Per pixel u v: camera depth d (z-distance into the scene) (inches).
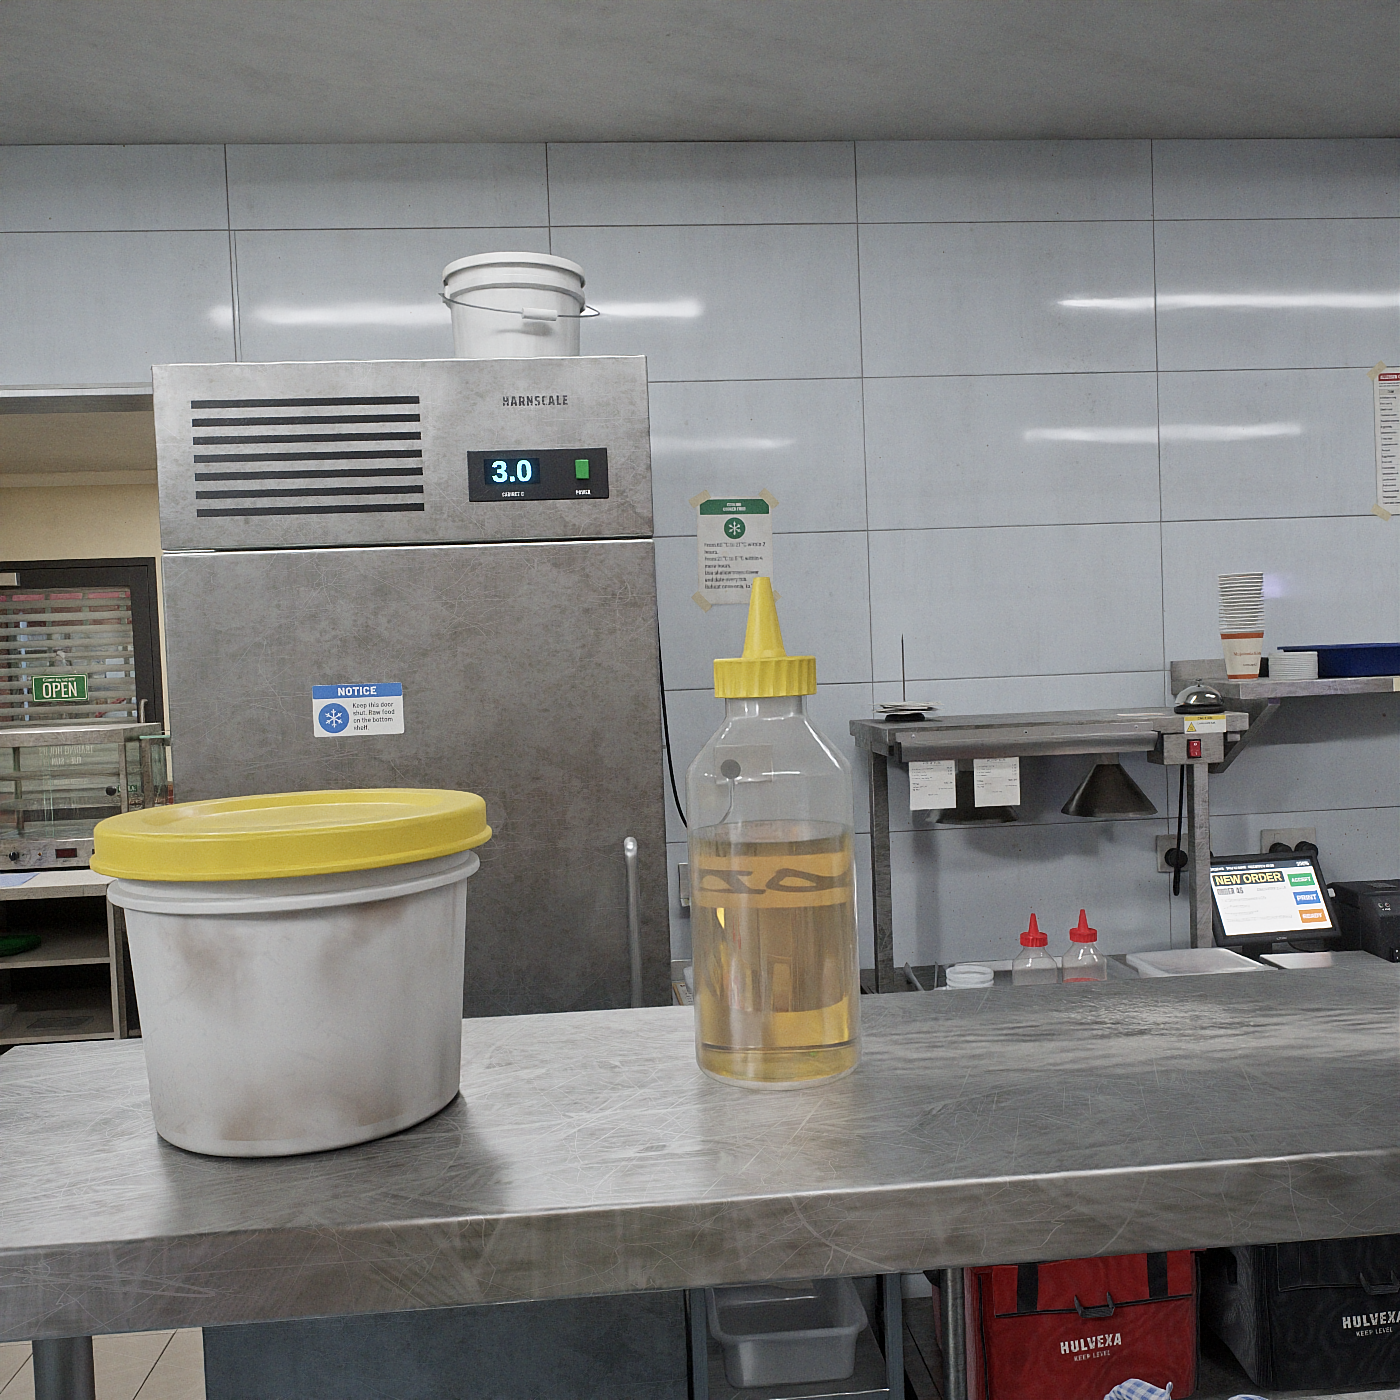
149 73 82.96
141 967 18.33
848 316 98.62
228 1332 68.50
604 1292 16.02
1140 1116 18.29
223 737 67.40
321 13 76.22
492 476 68.17
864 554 99.34
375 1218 15.86
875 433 99.12
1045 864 101.41
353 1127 18.14
